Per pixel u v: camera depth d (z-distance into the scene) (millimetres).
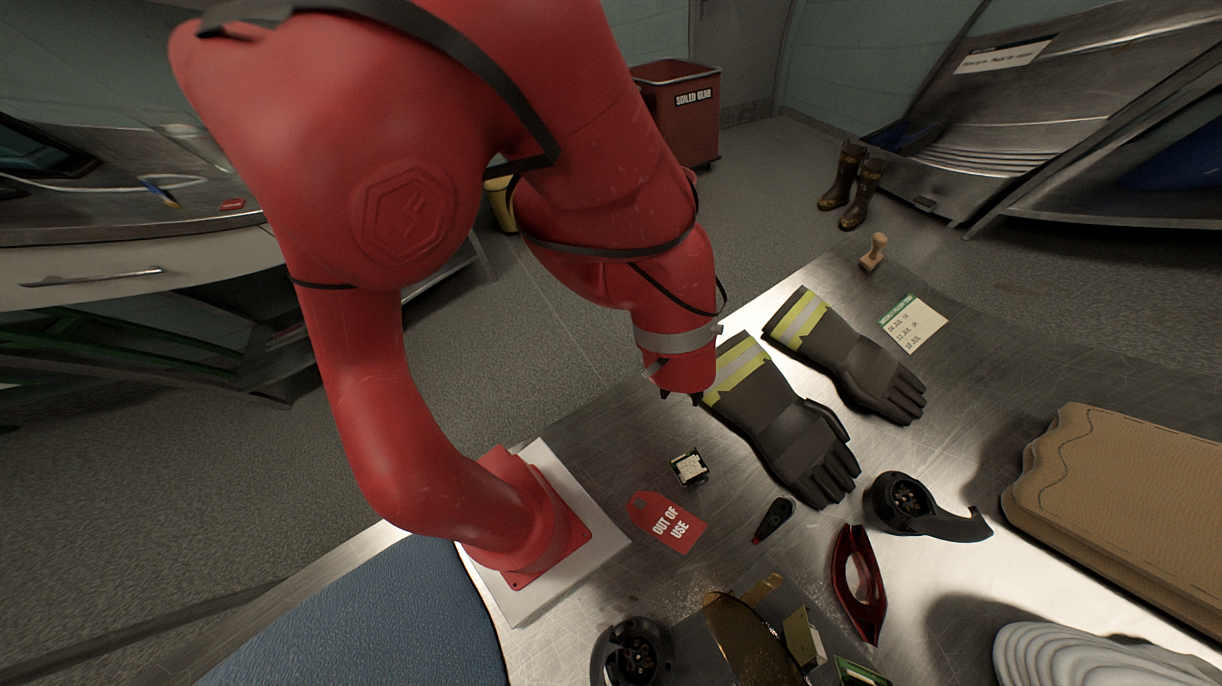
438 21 91
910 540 371
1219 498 367
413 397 258
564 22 109
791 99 2842
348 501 1354
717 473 466
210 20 117
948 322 540
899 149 1924
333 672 372
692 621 356
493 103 114
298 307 1869
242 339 1866
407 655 366
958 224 1877
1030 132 1881
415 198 109
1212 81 1342
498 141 132
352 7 90
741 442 486
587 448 509
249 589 969
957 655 326
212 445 1620
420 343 1843
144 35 1268
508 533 312
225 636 416
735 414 492
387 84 93
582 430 525
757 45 2381
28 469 1677
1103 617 344
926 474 409
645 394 547
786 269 1828
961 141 2036
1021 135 1899
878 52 2176
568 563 401
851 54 2285
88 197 1182
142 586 1306
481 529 270
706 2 1992
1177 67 1680
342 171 92
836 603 347
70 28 1248
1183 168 1525
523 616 363
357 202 96
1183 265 1564
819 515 407
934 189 1848
